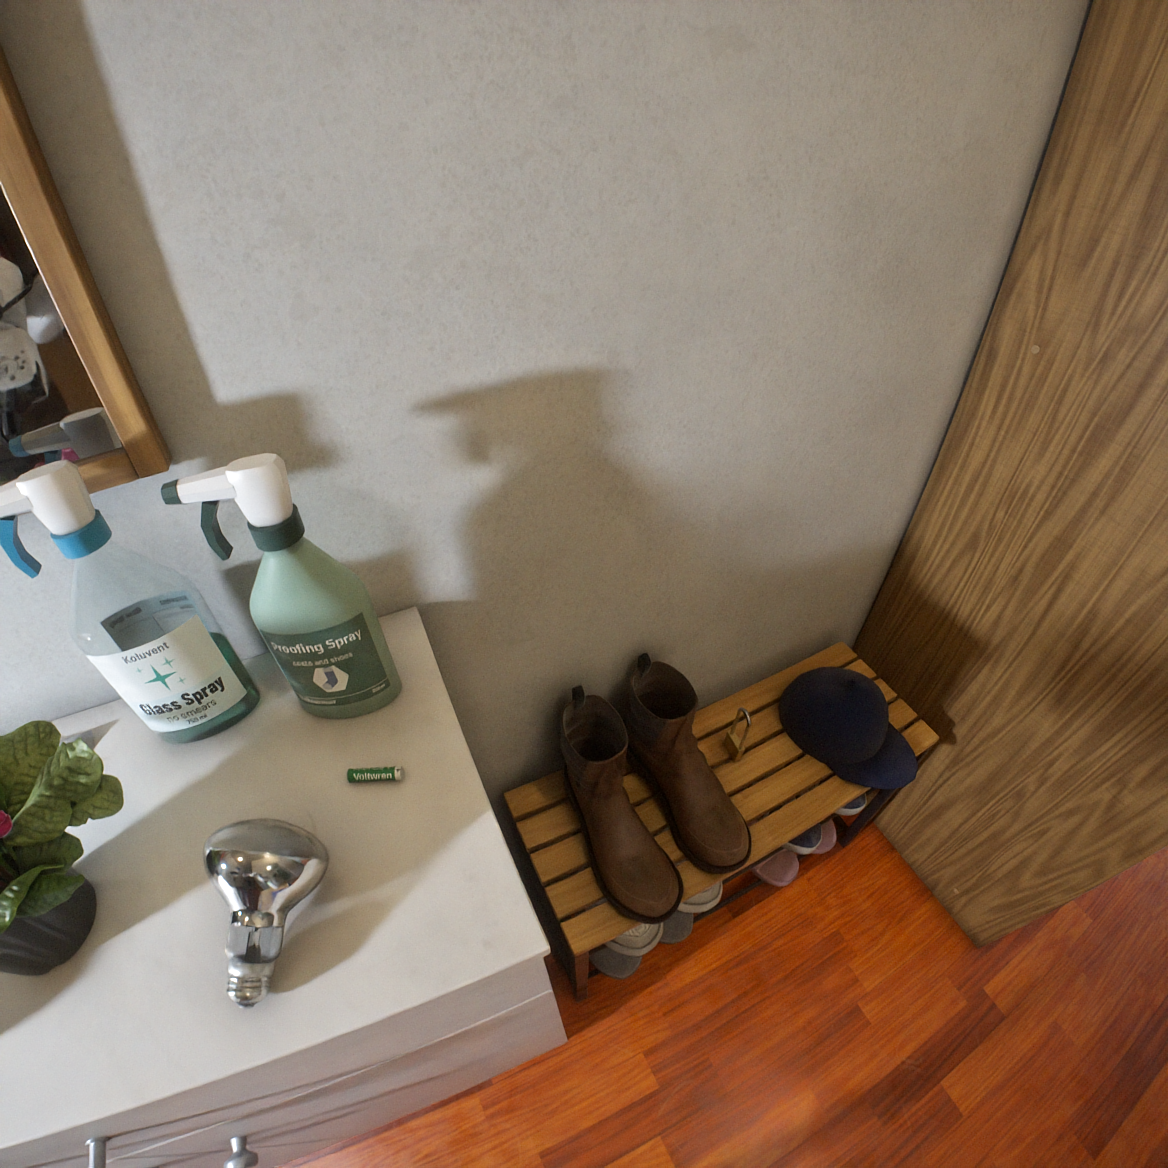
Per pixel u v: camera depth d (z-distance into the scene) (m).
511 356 0.432
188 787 0.384
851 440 0.689
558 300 0.419
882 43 0.377
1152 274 0.468
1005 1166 0.664
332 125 0.284
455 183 0.335
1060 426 0.616
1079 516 0.624
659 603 0.716
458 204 0.344
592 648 0.712
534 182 0.355
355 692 0.419
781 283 0.494
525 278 0.397
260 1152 0.508
